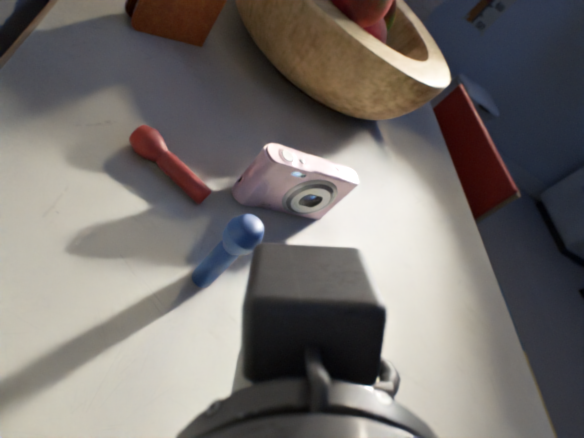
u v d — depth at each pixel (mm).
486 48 1979
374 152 544
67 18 352
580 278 2392
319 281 99
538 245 2292
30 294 220
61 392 204
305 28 404
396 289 407
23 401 194
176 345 250
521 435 394
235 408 77
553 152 2466
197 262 292
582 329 2002
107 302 241
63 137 285
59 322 221
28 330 210
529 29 1910
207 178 343
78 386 210
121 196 286
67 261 241
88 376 215
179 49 420
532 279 1987
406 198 524
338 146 498
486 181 721
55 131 284
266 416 74
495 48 1979
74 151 284
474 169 750
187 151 347
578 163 2532
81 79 323
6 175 248
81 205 265
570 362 1738
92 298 237
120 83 345
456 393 373
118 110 328
